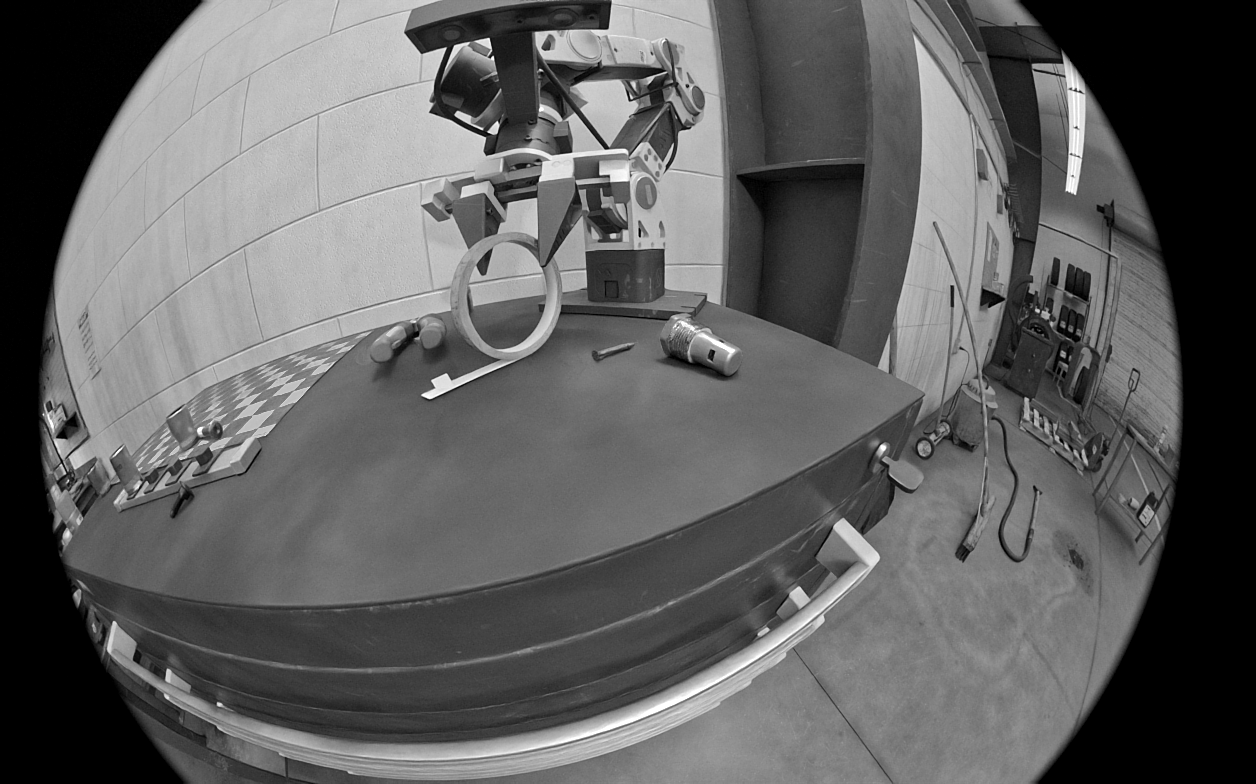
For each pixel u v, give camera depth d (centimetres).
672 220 58.1
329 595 6.4
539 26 10.1
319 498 10.0
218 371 34.9
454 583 7.7
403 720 12.4
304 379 23.0
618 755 51.0
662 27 35.5
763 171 46.4
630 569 9.9
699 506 10.2
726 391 17.4
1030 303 282.0
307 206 33.1
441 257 47.8
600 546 9.0
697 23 35.7
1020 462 109.3
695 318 31.9
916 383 140.8
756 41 36.4
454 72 13.3
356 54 21.4
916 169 28.2
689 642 17.6
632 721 9.6
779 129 45.4
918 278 98.6
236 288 31.6
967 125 67.5
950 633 52.7
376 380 21.4
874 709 44.5
